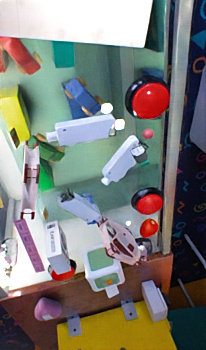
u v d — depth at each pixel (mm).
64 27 374
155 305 875
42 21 363
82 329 969
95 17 375
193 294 2956
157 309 863
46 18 362
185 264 2850
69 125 459
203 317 1834
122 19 385
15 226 620
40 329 1005
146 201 627
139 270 892
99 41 397
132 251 679
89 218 626
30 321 944
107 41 400
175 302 2904
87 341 933
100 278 678
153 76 456
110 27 388
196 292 2971
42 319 843
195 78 1467
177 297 2949
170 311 1894
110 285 701
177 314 1871
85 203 594
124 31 396
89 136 481
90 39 392
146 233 692
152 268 905
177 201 2128
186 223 2357
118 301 1007
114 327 962
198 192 2117
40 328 1000
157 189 645
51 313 836
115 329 956
